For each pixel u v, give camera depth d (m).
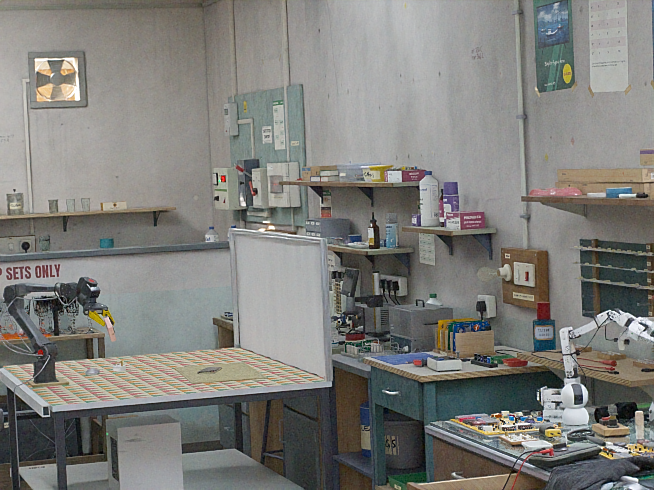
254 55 10.054
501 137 6.659
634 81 5.594
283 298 7.190
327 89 8.747
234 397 6.501
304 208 9.194
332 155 8.732
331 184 8.063
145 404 6.391
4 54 10.796
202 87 11.204
